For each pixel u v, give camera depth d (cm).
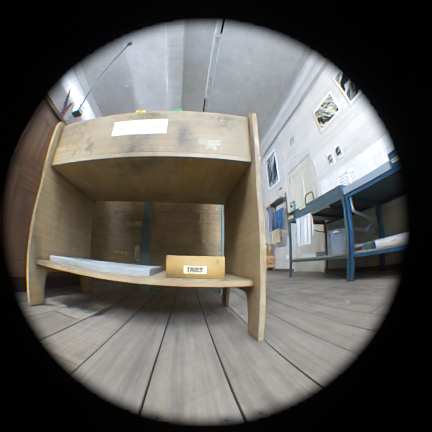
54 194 56.7
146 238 129.5
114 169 61.7
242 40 197.9
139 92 338.4
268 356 32.4
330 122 216.0
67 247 68.4
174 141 56.1
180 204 137.8
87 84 262.7
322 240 263.2
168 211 135.9
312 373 20.3
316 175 281.3
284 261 395.7
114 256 125.1
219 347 40.1
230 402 17.0
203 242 133.6
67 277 87.8
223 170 64.5
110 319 52.8
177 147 56.0
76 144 52.8
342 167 208.3
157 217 134.2
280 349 34.9
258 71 275.4
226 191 84.2
